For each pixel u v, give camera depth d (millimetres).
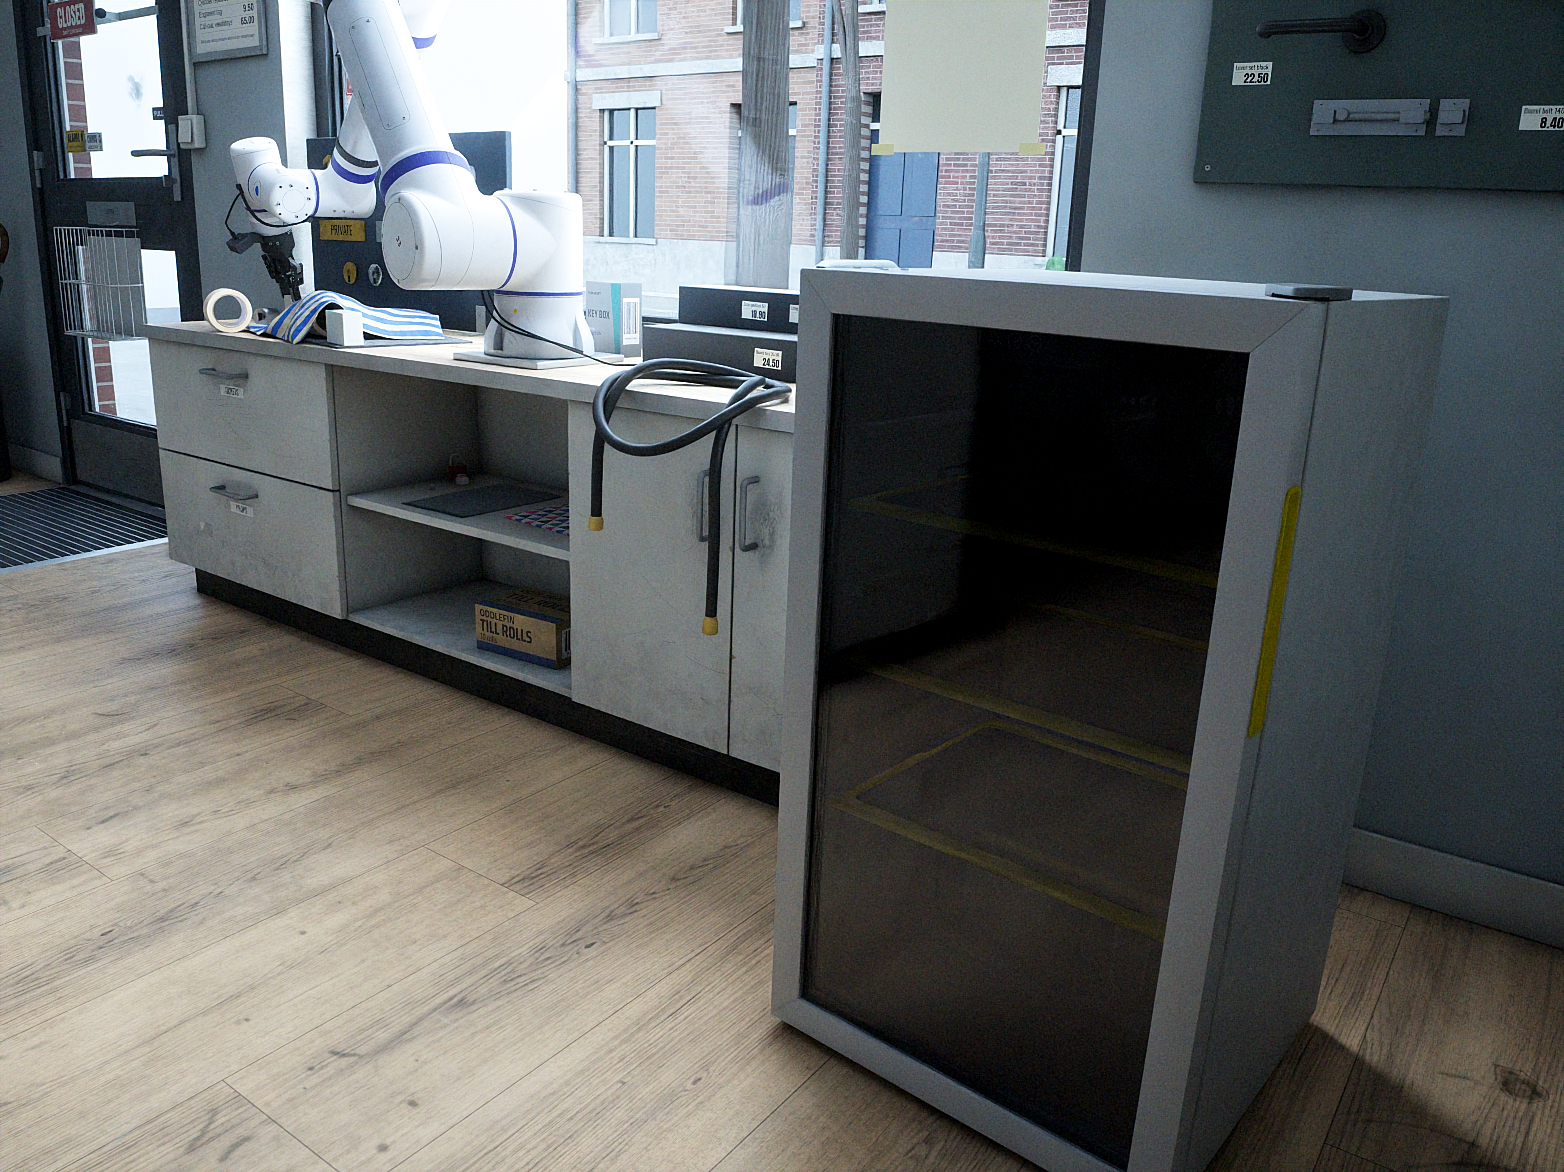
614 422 1870
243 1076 1251
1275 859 1095
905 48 1985
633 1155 1170
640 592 1913
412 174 1945
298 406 2367
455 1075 1270
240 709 2193
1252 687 924
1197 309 897
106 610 2704
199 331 2513
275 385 2400
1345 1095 1285
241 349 2422
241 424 2504
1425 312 1104
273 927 1522
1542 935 1580
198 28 2962
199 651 2475
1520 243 1444
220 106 2981
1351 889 1712
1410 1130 1233
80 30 3214
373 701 2256
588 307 2286
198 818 1789
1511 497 1508
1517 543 1515
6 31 3577
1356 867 1711
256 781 1916
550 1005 1395
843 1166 1166
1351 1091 1291
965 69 1932
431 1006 1382
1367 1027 1402
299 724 2139
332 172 2545
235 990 1392
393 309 2486
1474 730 1590
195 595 2837
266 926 1523
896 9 1979
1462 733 1600
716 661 1848
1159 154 1678
